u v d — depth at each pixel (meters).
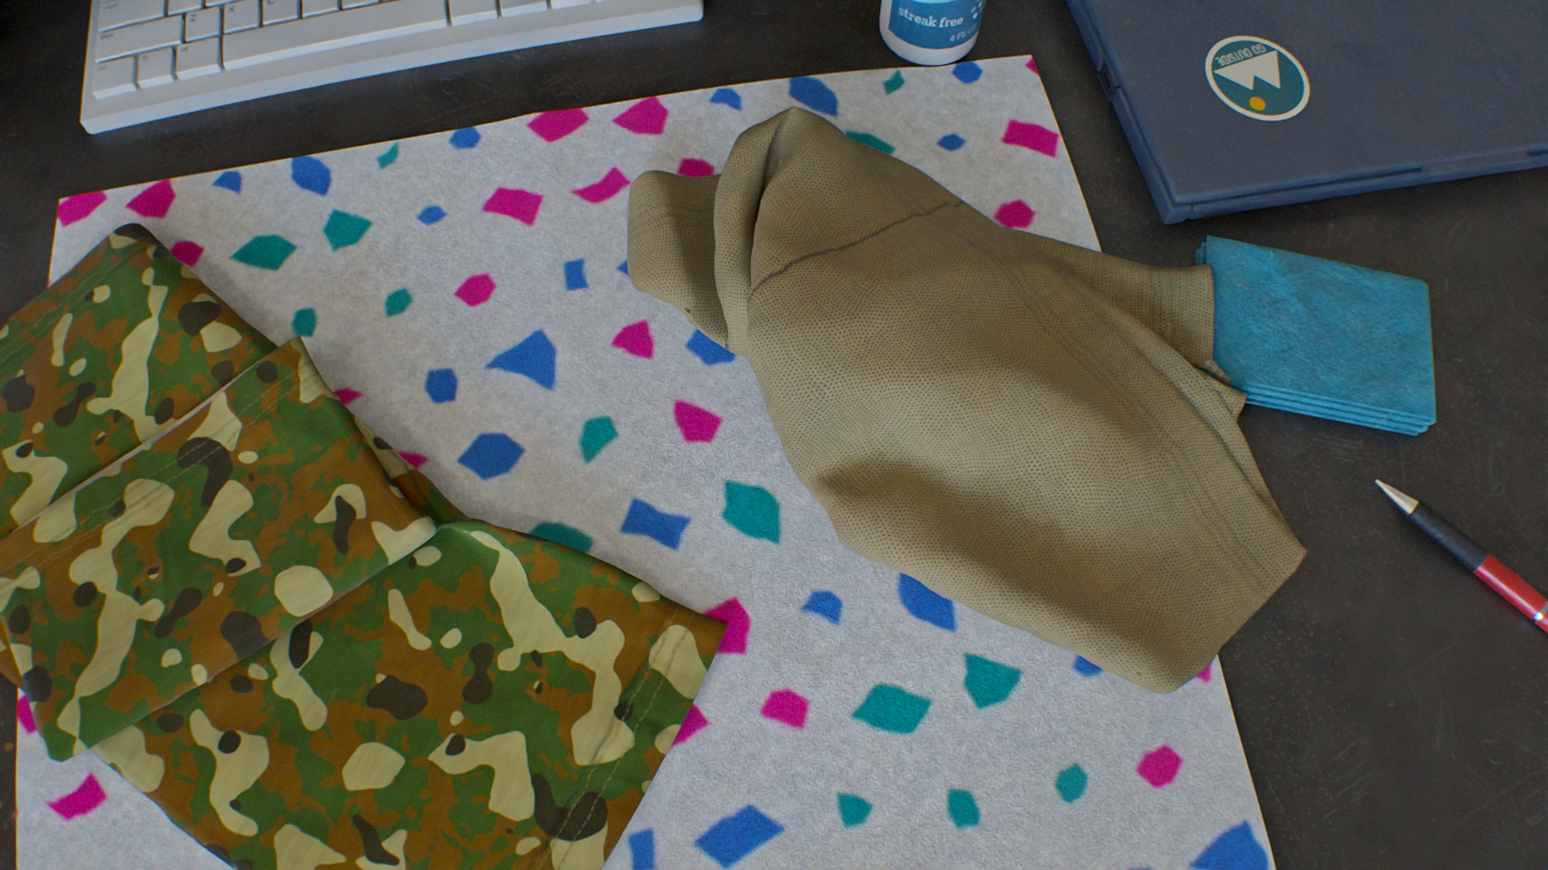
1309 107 0.514
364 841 0.400
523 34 0.544
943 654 0.434
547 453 0.465
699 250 0.492
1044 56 0.551
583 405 0.473
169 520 0.440
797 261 0.446
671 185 0.501
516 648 0.431
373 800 0.407
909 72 0.541
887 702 0.428
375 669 0.427
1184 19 0.534
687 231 0.493
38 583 0.429
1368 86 0.520
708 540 0.452
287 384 0.454
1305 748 0.423
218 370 0.463
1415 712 0.427
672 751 0.420
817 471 0.454
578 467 0.462
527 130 0.526
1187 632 0.432
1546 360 0.488
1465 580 0.448
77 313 0.481
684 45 0.552
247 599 0.422
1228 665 0.436
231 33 0.539
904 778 0.417
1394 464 0.468
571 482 0.459
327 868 0.396
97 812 0.408
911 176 0.512
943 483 0.450
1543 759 0.419
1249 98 0.515
